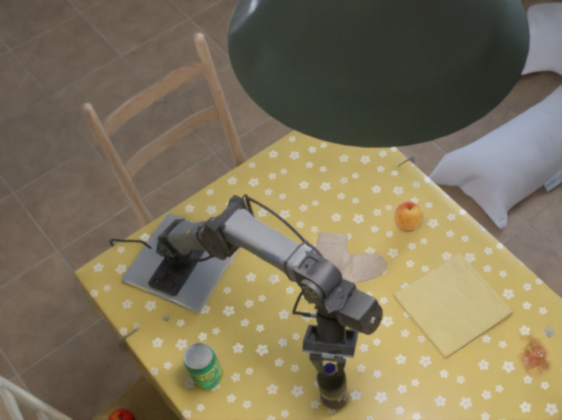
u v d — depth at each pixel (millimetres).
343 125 843
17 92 3170
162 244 1748
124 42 3302
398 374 1753
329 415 1707
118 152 3016
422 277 1870
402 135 845
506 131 2864
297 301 1513
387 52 825
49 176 2962
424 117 843
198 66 2094
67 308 2688
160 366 1767
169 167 2979
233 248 1550
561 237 2812
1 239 2827
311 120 851
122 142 3040
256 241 1453
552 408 1711
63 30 3339
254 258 1903
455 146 3017
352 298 1446
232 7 3399
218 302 1845
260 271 1885
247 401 1724
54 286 2730
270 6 874
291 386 1741
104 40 3308
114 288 1866
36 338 2633
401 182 2010
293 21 849
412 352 1778
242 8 921
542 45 3142
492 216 2819
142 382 2070
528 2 3399
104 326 2653
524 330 1803
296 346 1788
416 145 3021
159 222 1956
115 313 1833
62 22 3365
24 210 2888
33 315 2675
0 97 3157
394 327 1809
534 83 3171
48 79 3203
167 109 3120
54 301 2701
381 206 1975
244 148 3020
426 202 1979
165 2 3417
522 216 2857
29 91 3172
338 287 1439
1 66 3240
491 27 868
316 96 841
